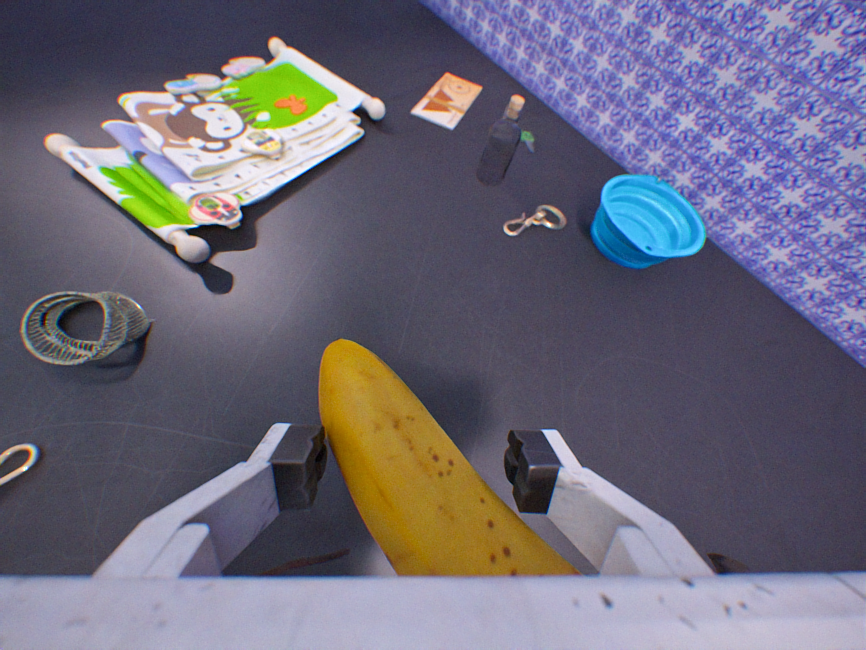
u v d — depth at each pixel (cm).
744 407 31.1
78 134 34.5
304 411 24.9
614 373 30.7
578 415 28.1
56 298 24.2
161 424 23.0
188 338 26.1
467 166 42.0
